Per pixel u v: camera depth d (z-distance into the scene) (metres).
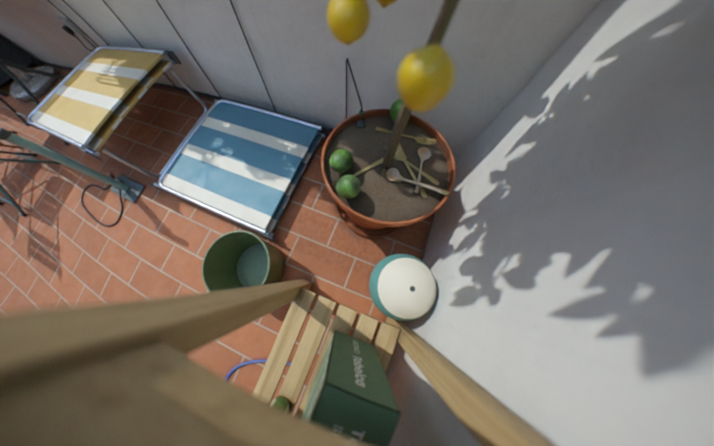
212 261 0.676
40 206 0.937
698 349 0.106
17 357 0.057
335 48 0.607
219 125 0.950
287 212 0.906
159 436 0.067
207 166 0.881
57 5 0.721
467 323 0.402
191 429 0.077
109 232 0.884
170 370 0.106
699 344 0.107
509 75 0.478
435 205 0.552
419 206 0.552
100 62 0.791
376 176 0.580
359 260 0.841
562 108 0.326
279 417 0.109
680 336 0.114
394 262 0.560
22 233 0.886
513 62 0.445
